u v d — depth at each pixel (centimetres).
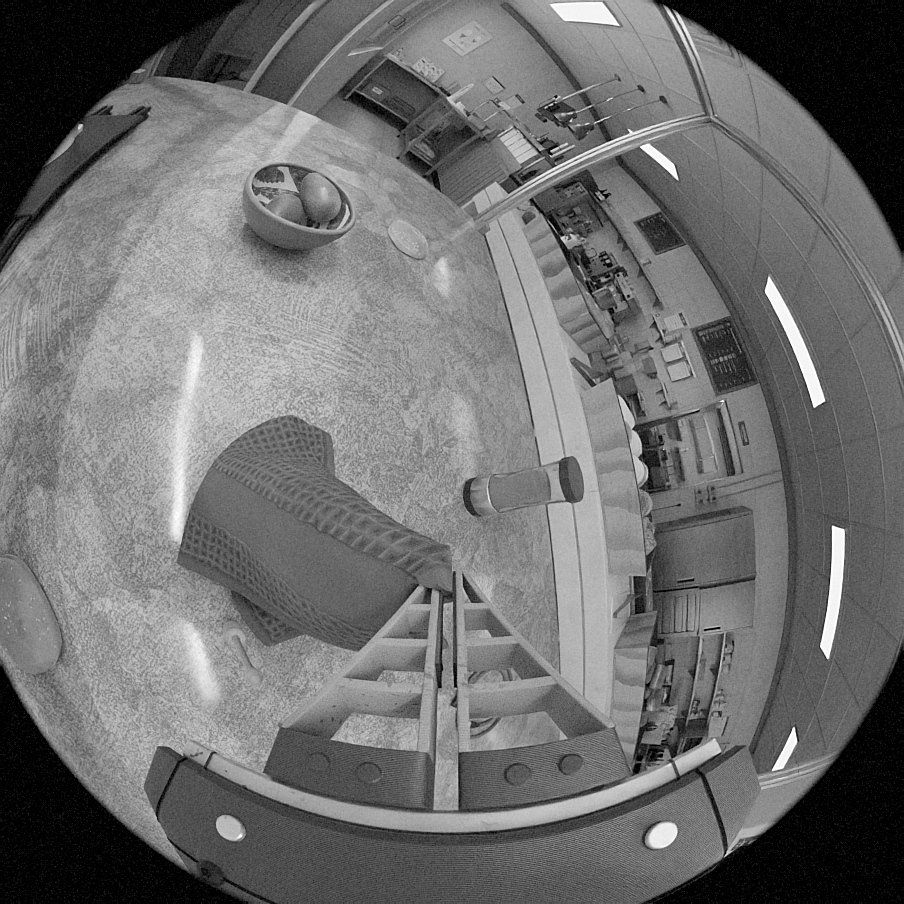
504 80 192.3
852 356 51.1
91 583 10.2
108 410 14.4
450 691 35.1
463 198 220.6
